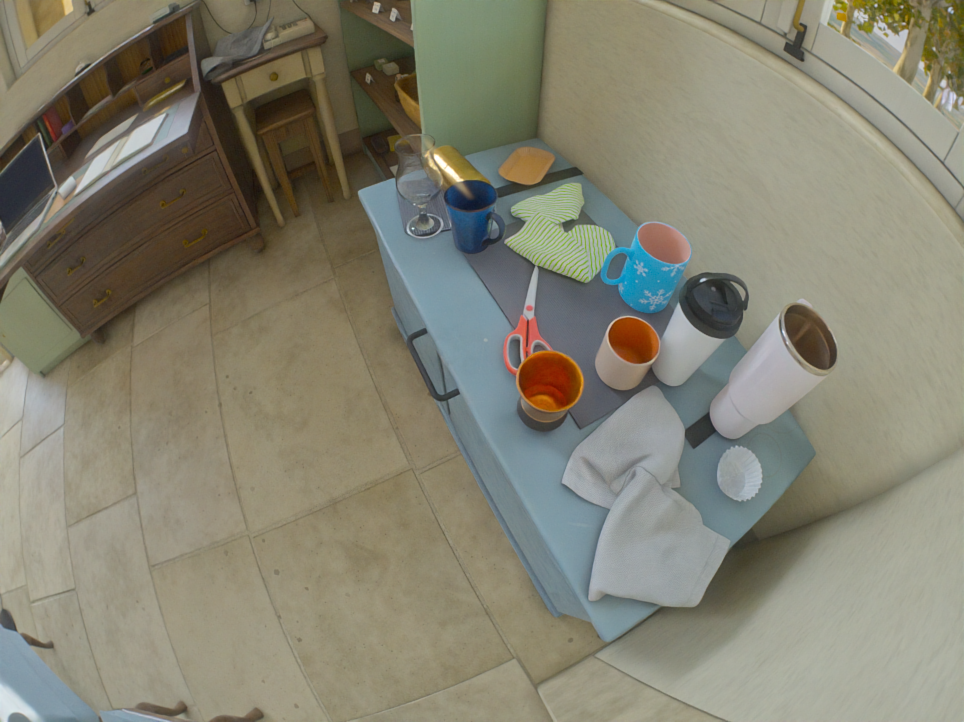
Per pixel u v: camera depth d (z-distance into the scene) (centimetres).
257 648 76.1
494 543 95.9
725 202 61.3
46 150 69.7
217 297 135.6
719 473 51.0
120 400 111.0
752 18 43.5
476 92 86.6
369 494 101.6
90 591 71.6
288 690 70.9
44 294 86.3
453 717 70.8
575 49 74.5
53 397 108.5
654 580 44.9
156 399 112.4
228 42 92.5
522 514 61.8
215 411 111.6
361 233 151.0
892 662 13.6
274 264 143.6
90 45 62.1
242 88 100.2
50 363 113.5
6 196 50.1
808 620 33.1
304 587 87.2
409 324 95.8
